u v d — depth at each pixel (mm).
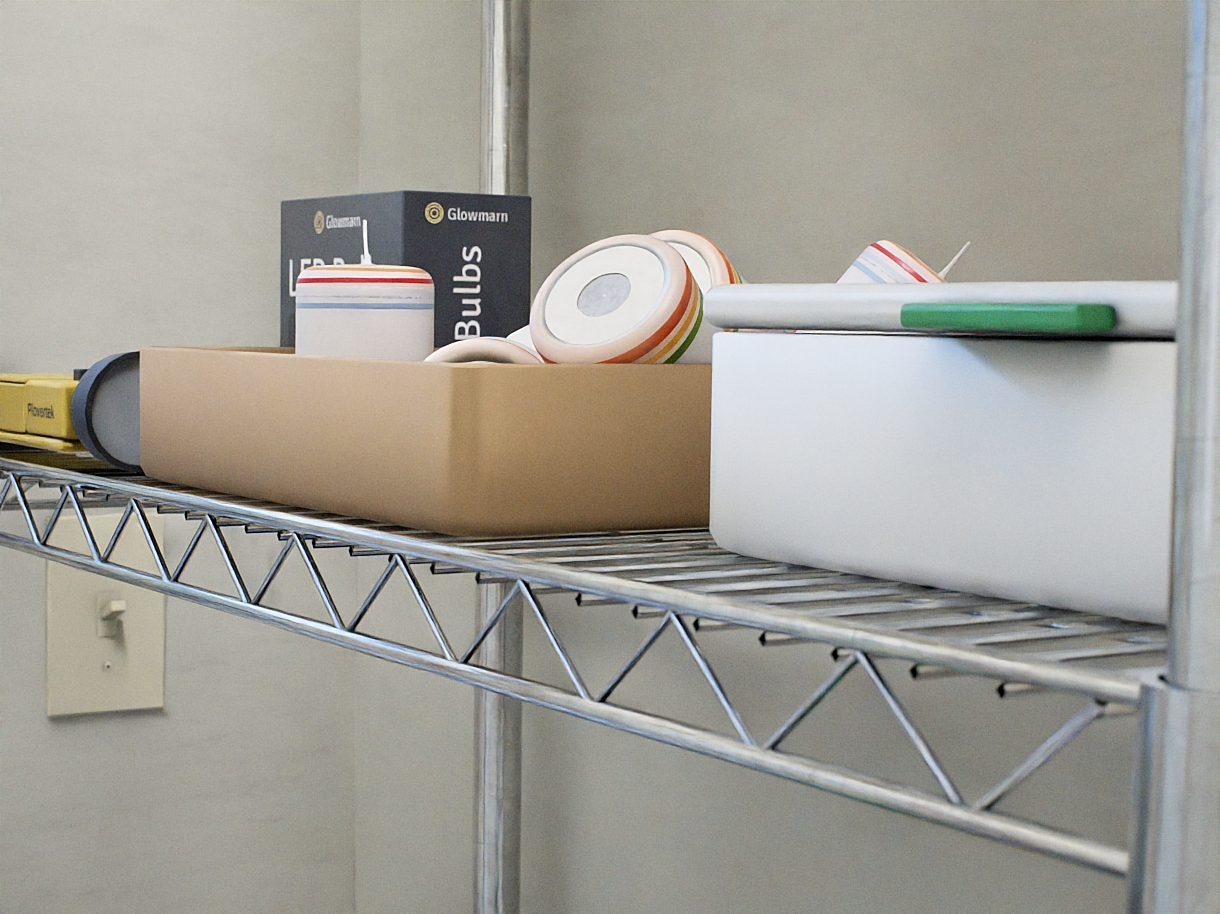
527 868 1229
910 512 549
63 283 1288
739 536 609
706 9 1070
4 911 1292
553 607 1200
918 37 942
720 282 793
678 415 684
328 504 721
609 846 1159
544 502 661
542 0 1196
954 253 926
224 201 1336
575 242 1173
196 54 1322
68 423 916
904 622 488
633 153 1126
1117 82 847
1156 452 481
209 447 800
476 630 1181
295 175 1359
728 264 799
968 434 531
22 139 1270
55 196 1282
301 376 734
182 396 820
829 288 577
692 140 1082
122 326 1308
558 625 1196
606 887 1162
